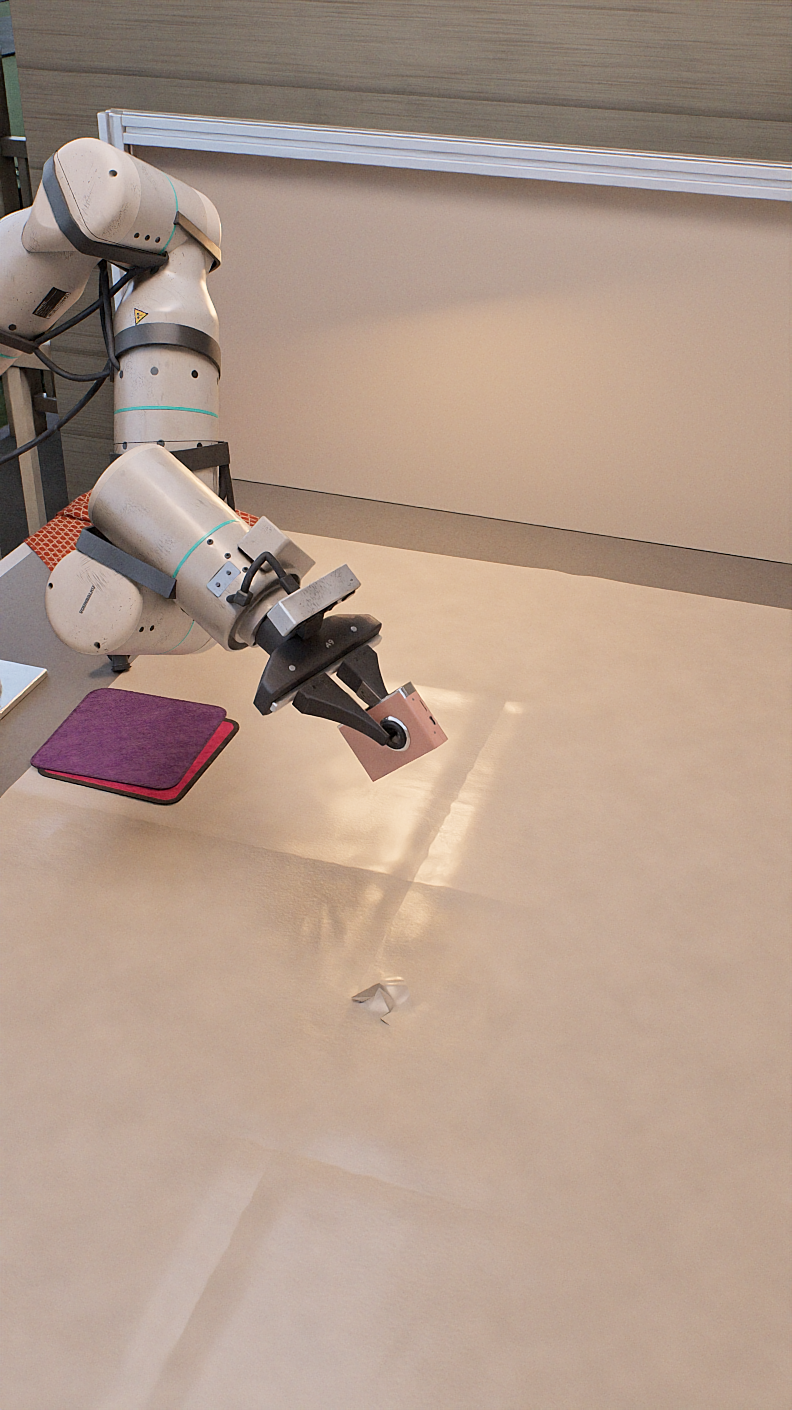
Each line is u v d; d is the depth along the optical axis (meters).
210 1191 1.163
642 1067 1.287
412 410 2.228
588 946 1.423
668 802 1.631
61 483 4.264
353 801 1.625
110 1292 1.085
